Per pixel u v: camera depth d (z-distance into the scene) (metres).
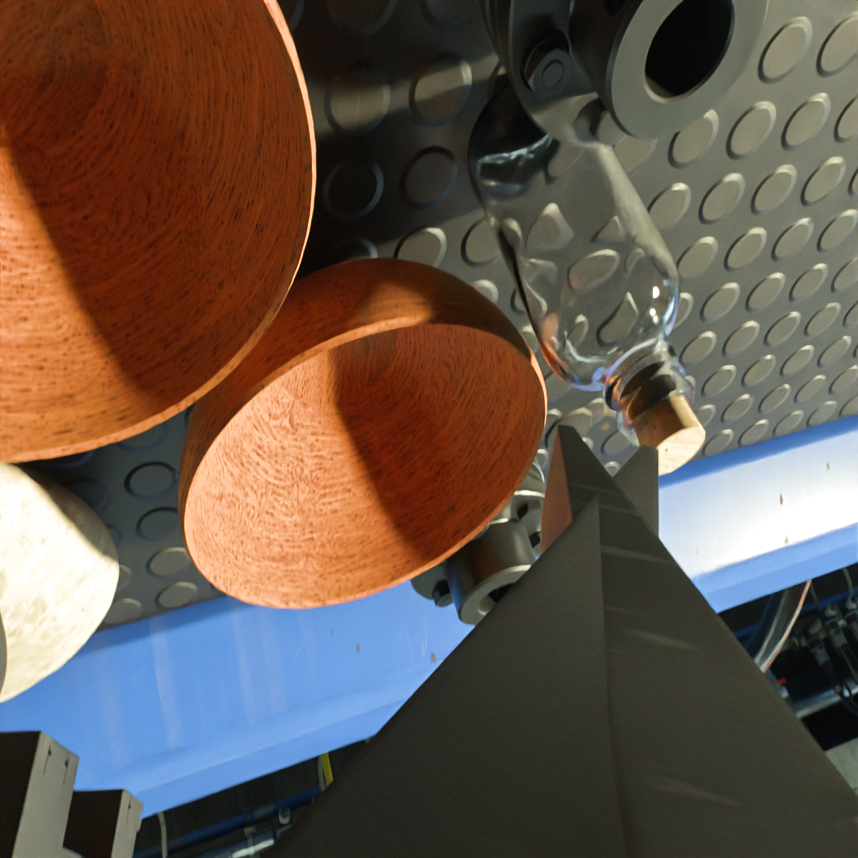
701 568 0.447
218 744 0.370
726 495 0.453
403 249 0.260
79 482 0.282
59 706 0.349
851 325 0.400
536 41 0.174
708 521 0.449
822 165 0.306
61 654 0.284
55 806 0.107
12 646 0.256
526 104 0.185
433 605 0.401
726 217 0.307
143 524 0.310
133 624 0.363
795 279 0.354
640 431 0.191
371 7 0.201
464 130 0.236
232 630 0.371
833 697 3.379
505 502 0.281
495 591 0.335
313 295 0.207
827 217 0.330
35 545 0.238
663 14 0.157
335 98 0.214
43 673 0.290
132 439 0.276
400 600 0.395
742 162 0.289
